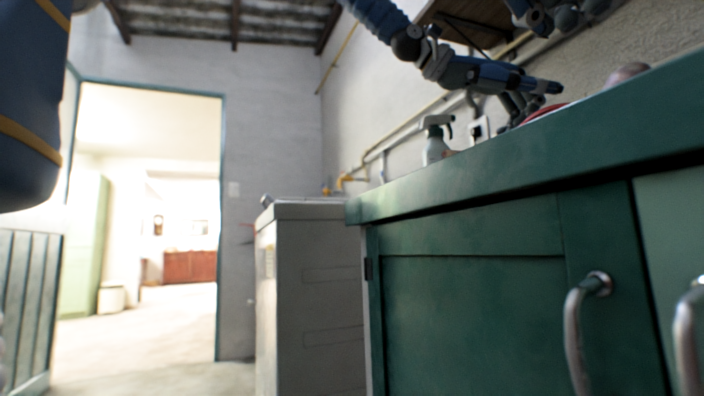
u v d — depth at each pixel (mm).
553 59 861
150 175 6073
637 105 238
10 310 1623
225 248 2501
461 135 1195
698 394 183
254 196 2646
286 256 868
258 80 2816
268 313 966
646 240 245
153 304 5236
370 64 1979
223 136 2632
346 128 2346
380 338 651
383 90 1804
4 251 1566
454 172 428
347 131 2325
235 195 2587
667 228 233
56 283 2048
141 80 2474
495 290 390
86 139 4248
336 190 2325
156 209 8695
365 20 741
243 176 2640
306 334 852
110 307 4440
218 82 2687
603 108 259
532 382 340
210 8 2387
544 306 329
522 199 348
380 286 662
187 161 5381
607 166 256
